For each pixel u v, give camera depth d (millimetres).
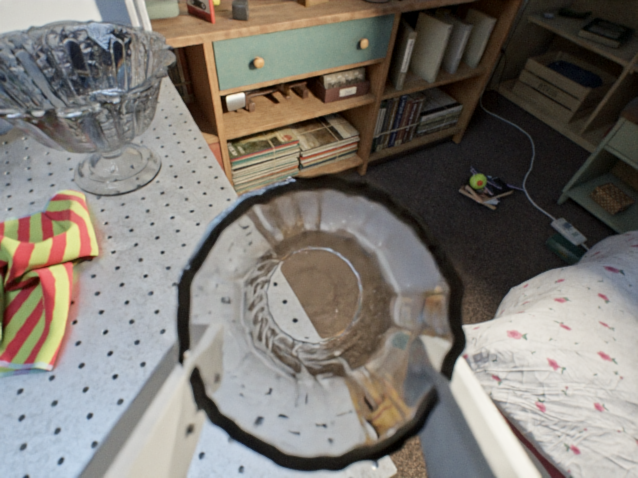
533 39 2164
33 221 444
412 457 993
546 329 824
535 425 737
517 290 1076
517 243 1511
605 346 777
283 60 1099
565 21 1972
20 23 594
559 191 1738
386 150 1713
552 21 1959
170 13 938
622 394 713
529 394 758
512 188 1729
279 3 1090
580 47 2146
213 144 1199
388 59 1297
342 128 1598
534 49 2239
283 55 1088
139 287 401
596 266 955
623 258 980
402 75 1403
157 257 427
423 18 1399
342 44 1159
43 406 320
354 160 1651
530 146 1957
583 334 803
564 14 2000
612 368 739
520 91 2205
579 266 982
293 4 1092
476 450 65
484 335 875
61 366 343
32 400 323
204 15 966
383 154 1692
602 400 716
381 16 1156
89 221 429
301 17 1033
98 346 357
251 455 307
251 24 981
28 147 535
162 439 69
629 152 1356
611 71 2054
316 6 1093
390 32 1216
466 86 1752
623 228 1484
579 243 1512
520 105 2207
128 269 414
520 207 1650
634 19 1892
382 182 1696
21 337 355
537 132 2048
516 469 61
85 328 368
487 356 829
